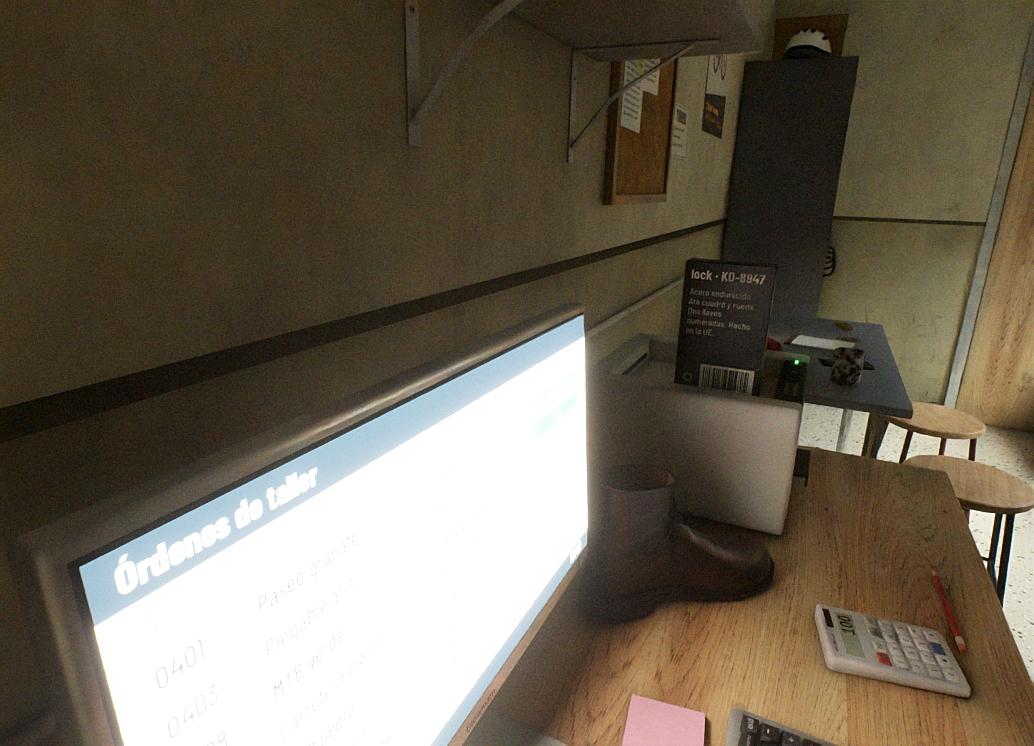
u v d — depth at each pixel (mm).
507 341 476
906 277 3435
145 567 225
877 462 1252
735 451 956
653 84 1473
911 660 702
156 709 233
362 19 601
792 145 2700
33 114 368
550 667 700
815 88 2610
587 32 940
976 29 3043
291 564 290
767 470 941
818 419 3496
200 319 489
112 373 433
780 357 1194
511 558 510
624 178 1382
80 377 414
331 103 581
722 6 787
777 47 3001
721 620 783
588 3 788
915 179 3304
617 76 1236
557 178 1081
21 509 393
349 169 615
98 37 393
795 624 780
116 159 414
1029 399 3333
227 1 470
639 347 1228
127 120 417
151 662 230
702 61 1983
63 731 217
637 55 1098
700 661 715
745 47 1014
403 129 682
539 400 537
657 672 697
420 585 390
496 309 946
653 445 1013
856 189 3433
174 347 473
